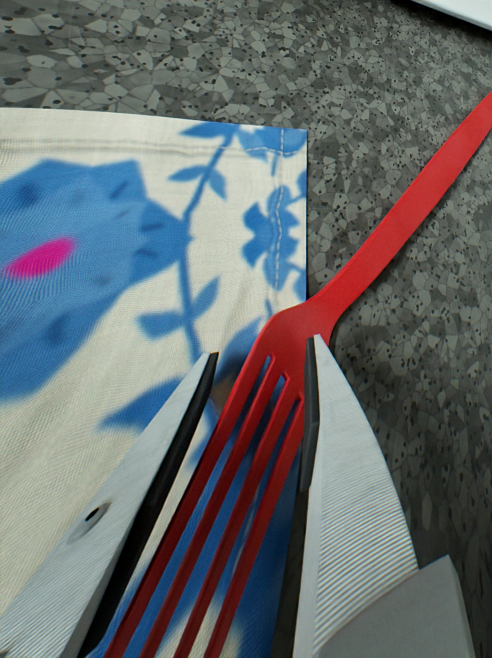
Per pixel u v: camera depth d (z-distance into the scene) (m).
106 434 0.105
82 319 0.108
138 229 0.118
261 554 0.112
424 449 0.138
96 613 0.080
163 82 0.141
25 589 0.077
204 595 0.091
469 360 0.159
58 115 0.121
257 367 0.109
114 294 0.111
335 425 0.086
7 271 0.106
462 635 0.063
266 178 0.145
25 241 0.109
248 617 0.110
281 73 0.168
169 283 0.117
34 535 0.100
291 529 0.116
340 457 0.080
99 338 0.108
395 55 0.210
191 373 0.103
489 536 0.141
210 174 0.136
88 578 0.075
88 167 0.119
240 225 0.134
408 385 0.142
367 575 0.068
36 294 0.107
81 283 0.109
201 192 0.132
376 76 0.196
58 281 0.108
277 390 0.121
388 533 0.071
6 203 0.110
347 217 0.156
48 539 0.101
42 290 0.107
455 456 0.142
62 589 0.075
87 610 0.074
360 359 0.137
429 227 0.175
